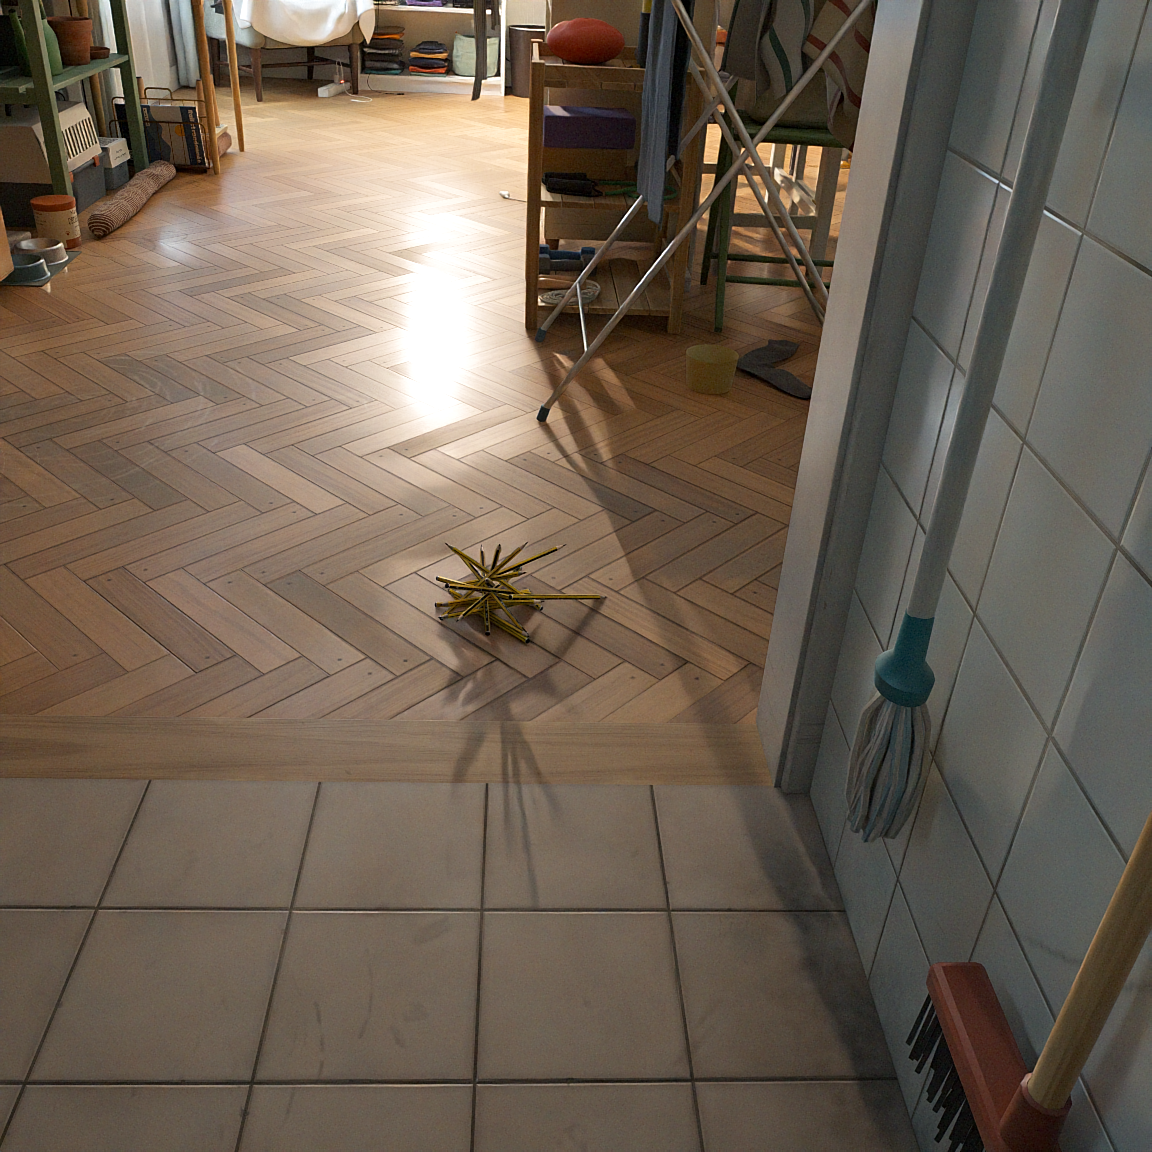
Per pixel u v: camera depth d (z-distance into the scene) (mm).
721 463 2130
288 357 2486
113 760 1337
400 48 5657
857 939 1149
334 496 1940
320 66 5894
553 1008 1071
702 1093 1002
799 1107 994
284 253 3166
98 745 1359
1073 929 711
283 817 1270
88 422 2148
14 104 3258
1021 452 799
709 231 2928
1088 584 702
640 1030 1055
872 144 1019
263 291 2870
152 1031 1027
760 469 2116
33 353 2436
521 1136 959
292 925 1140
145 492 1919
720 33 5376
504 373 2467
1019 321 806
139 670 1495
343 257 3160
